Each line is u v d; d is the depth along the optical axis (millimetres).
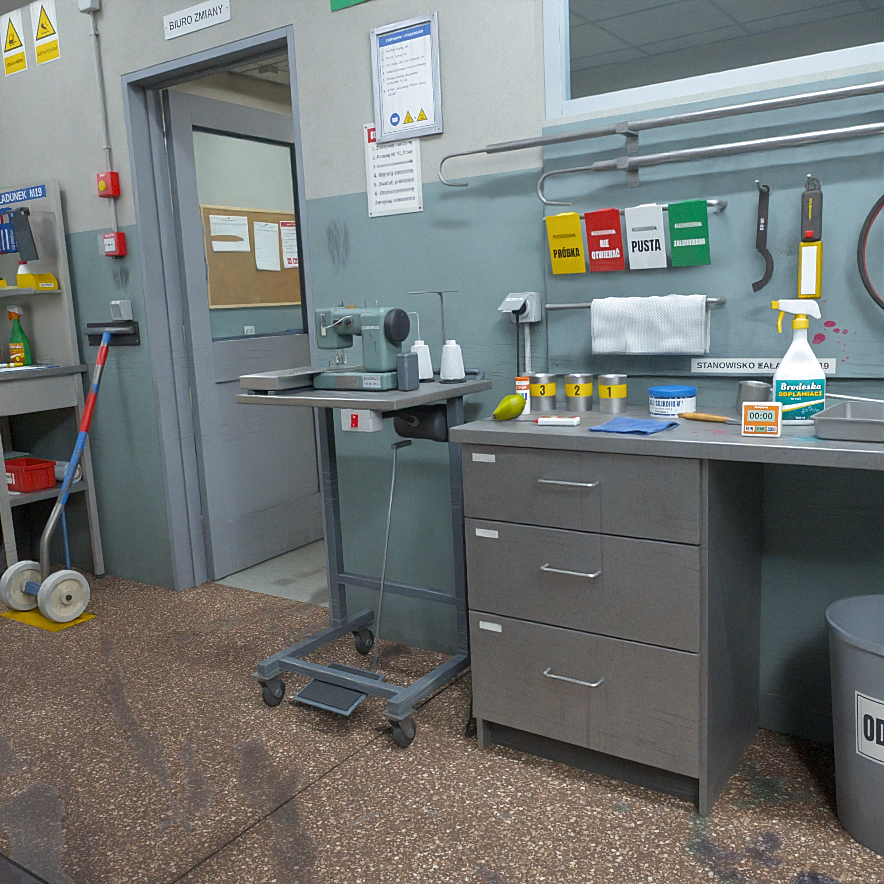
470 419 2615
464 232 2519
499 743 2233
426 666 2734
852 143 1904
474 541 2098
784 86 1962
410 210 2609
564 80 2341
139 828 1950
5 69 3655
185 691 2639
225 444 3705
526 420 2044
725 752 1988
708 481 1766
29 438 4030
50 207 3534
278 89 5451
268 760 2215
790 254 2013
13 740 2385
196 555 3625
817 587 2119
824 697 2153
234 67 3061
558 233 2257
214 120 3549
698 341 2087
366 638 2836
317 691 2378
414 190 2589
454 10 2418
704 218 2039
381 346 2252
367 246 2728
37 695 2661
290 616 3231
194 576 3626
